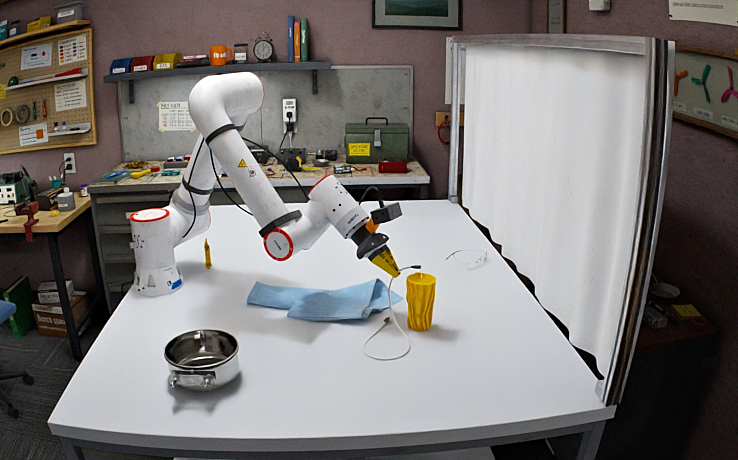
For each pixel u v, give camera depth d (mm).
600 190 1111
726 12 1165
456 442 986
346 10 2711
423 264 1709
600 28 2017
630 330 942
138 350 1191
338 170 2487
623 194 1022
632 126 963
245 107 1398
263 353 1209
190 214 1539
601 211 1116
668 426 1403
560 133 1297
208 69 2520
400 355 1201
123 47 2647
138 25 2621
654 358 1310
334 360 1188
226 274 1624
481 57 1959
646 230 888
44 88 2631
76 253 2964
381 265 1308
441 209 2262
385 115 2886
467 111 2194
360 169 2546
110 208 2395
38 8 2495
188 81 2736
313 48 2756
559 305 1352
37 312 2702
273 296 1428
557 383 1085
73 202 2511
